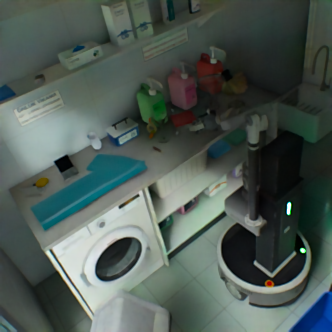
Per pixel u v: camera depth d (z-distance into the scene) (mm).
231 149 2623
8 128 1909
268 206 1666
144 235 2092
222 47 2658
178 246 2522
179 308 2227
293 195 1695
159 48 2293
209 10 2185
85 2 1863
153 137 2232
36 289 2532
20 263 2379
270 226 1745
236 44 2740
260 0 2686
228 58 2755
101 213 1788
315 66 3375
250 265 2089
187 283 2355
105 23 1986
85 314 2309
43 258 2488
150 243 2119
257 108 1363
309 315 1743
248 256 2140
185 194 2332
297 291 2022
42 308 2346
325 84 3326
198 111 2385
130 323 1388
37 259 2457
